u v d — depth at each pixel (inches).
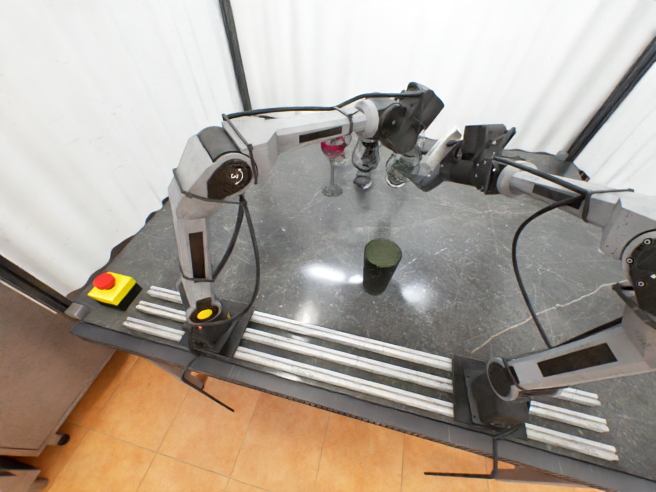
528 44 34.81
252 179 14.15
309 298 27.17
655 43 31.02
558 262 30.25
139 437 47.01
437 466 44.87
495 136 18.19
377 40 38.40
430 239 32.23
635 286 9.51
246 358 22.74
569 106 38.68
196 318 19.51
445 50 37.68
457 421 19.86
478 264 29.98
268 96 48.52
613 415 21.01
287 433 47.54
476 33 35.23
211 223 33.59
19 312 34.84
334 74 43.07
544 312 26.42
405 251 31.06
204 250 16.45
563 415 20.30
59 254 25.35
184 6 33.04
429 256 30.63
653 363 9.66
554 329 25.34
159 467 44.49
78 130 24.67
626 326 10.34
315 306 26.63
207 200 13.49
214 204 14.09
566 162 42.53
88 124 25.52
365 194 37.30
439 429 20.45
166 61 32.25
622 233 9.85
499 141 18.34
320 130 15.20
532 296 27.52
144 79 30.26
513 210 35.52
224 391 51.61
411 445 46.61
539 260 30.40
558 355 13.45
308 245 31.50
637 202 10.08
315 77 44.09
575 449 19.39
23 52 20.22
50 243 24.52
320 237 32.29
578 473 18.90
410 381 22.16
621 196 10.76
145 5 28.44
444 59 38.51
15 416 36.67
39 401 39.25
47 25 20.96
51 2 21.21
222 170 12.88
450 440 20.03
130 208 31.02
